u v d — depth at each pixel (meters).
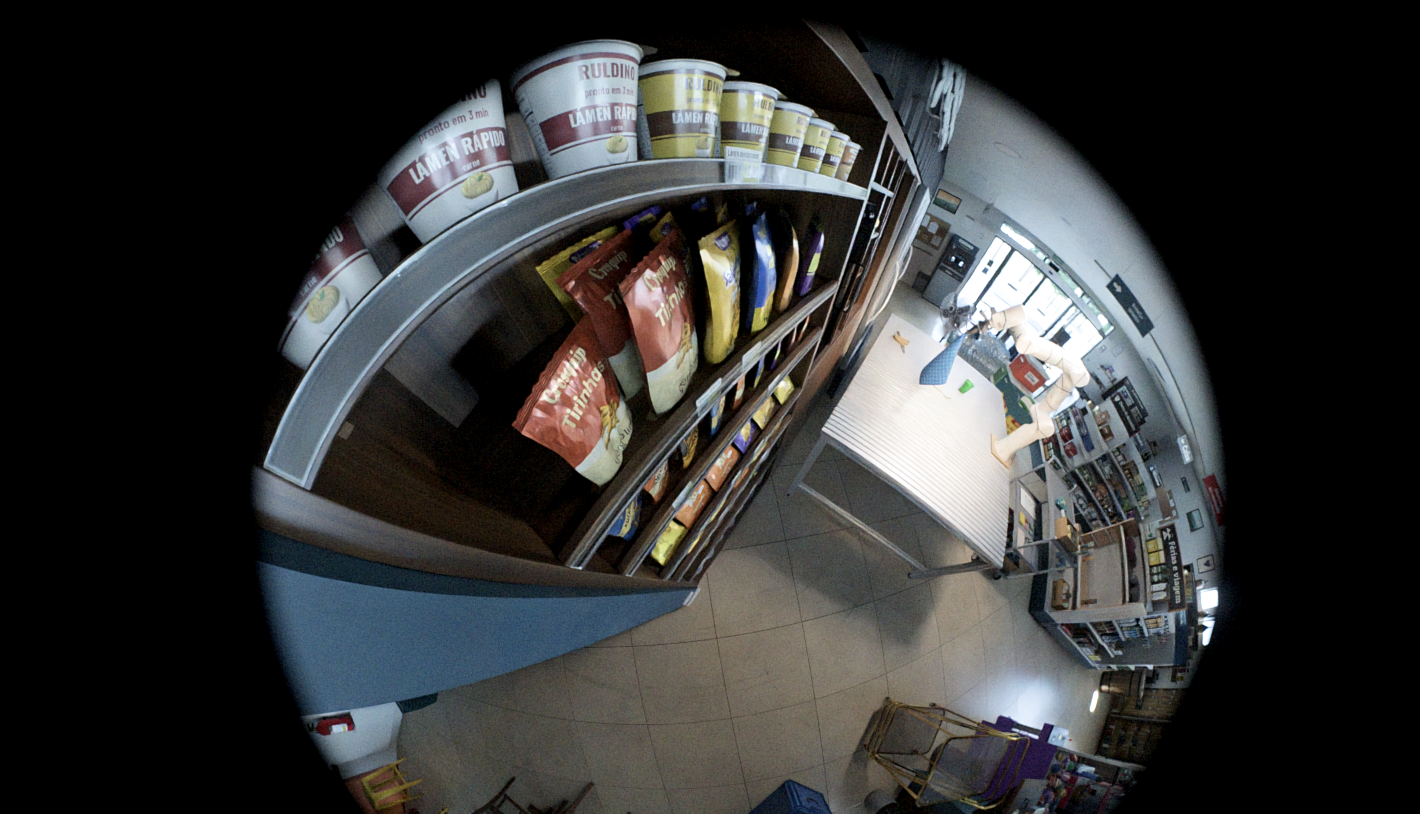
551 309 0.339
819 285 0.520
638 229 0.234
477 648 0.127
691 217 0.419
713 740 1.236
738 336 0.400
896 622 1.556
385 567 0.056
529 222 0.051
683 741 1.220
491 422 0.299
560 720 1.172
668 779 1.090
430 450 0.150
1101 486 1.409
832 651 1.485
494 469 0.277
